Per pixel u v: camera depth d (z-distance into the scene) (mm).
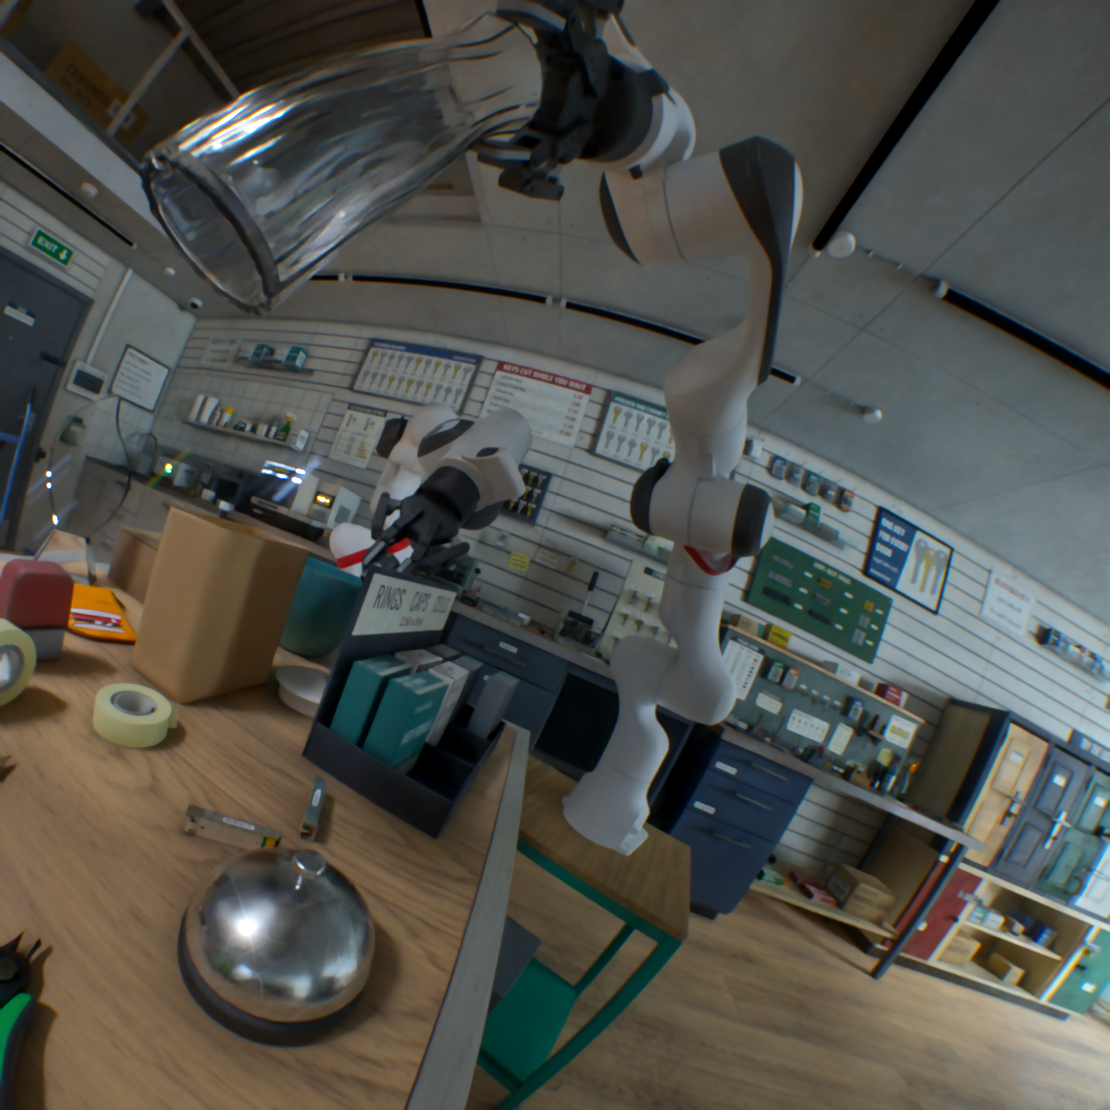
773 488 1711
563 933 1153
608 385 2021
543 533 2158
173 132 1961
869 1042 648
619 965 1032
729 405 380
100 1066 72
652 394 1936
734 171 185
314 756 315
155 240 1943
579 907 1311
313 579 502
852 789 1097
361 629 324
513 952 769
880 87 286
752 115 491
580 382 2070
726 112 519
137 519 2487
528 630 1690
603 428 2031
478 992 153
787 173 165
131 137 1428
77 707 243
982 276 428
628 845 658
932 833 1099
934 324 628
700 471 475
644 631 1768
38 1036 70
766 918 1398
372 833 257
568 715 2053
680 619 598
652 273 1195
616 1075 632
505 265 1524
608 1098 570
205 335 3083
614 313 1505
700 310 1241
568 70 130
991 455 797
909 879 1104
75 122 1070
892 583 1436
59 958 97
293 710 394
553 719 2080
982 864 890
